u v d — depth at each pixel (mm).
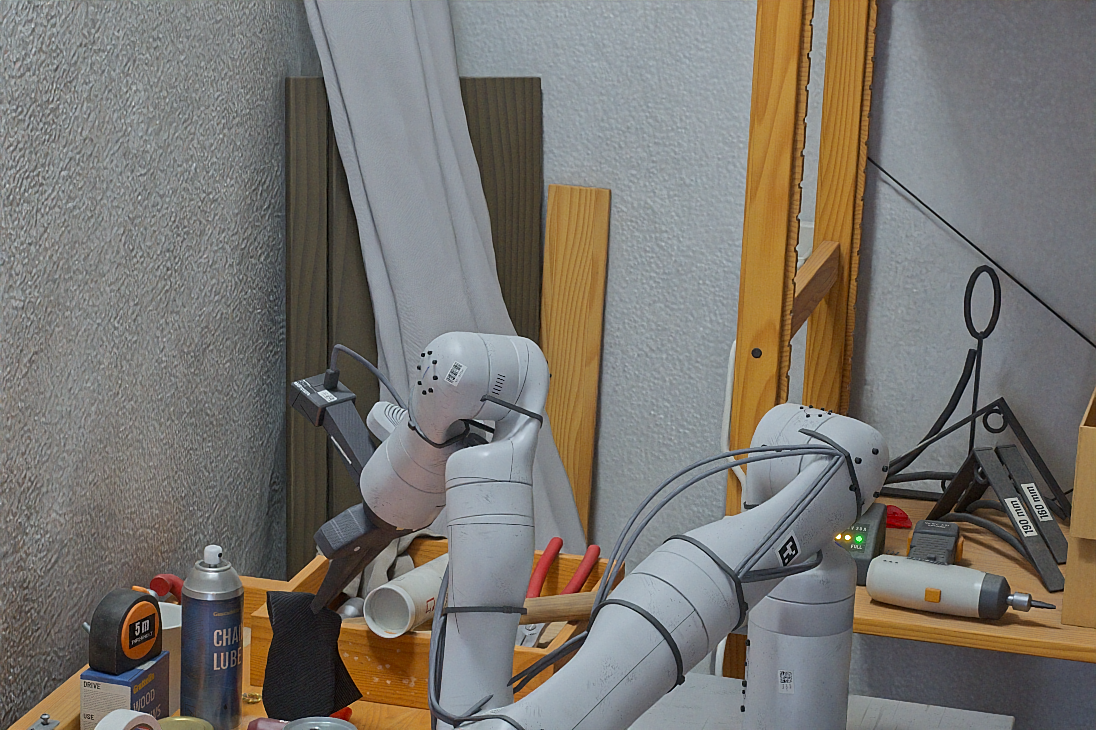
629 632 2192
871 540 2883
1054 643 2737
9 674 2579
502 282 3265
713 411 3317
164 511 2915
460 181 3118
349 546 2346
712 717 2574
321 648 2485
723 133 3233
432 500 2303
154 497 2883
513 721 2112
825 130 3145
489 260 3148
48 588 2643
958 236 3191
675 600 2218
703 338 3298
